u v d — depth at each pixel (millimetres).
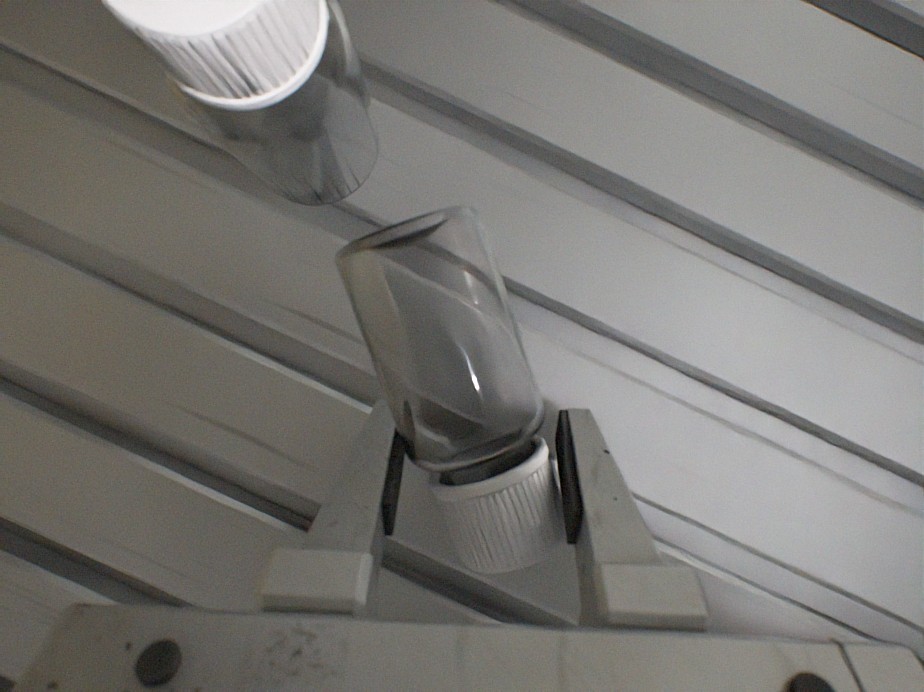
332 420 159
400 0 159
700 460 161
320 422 159
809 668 86
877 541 162
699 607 101
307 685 83
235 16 78
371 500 122
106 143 157
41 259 157
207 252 158
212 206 158
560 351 160
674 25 161
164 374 158
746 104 168
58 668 84
